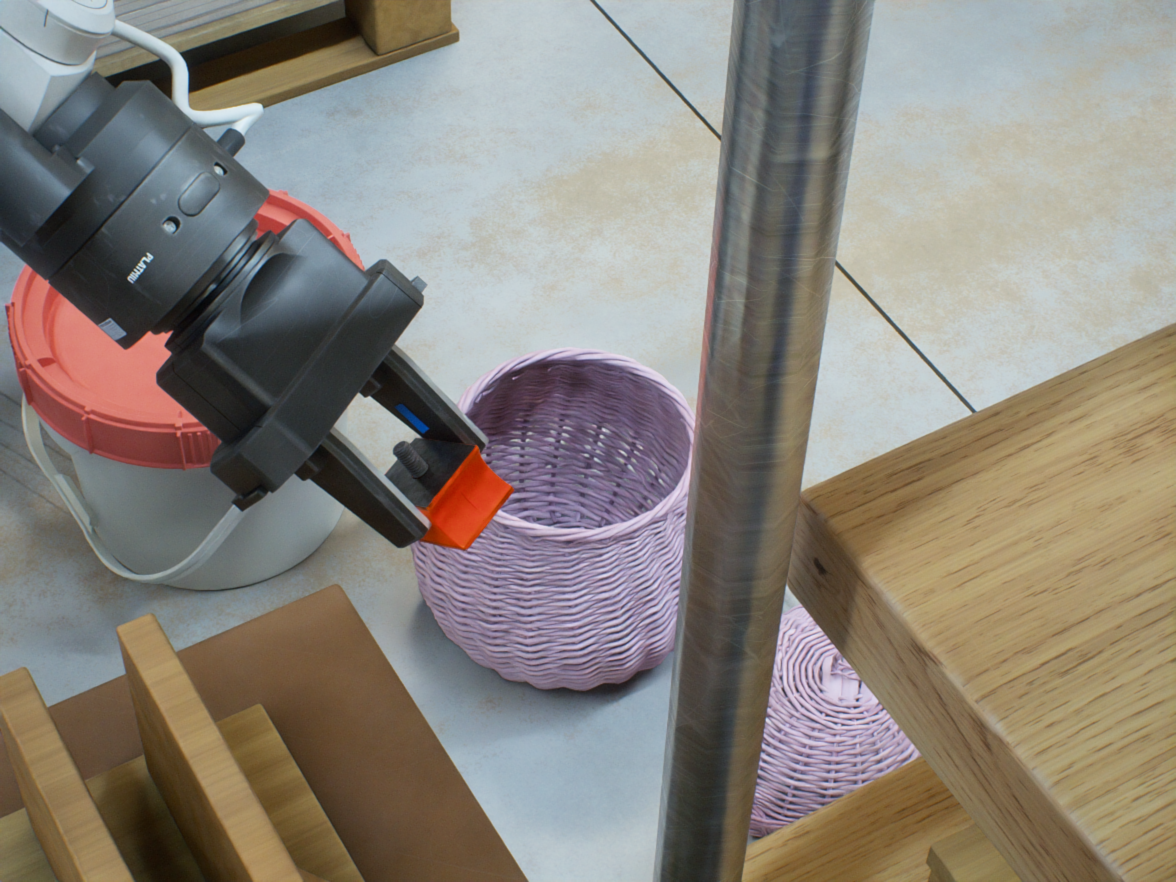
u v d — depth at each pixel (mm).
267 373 877
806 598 1001
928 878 1182
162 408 1933
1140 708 896
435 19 2608
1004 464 981
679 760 990
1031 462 982
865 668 974
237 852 880
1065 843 872
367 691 1087
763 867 1232
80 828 884
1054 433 994
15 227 828
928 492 969
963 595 932
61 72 848
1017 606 928
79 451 2002
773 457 824
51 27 836
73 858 875
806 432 831
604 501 2158
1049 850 886
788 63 681
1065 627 922
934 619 923
